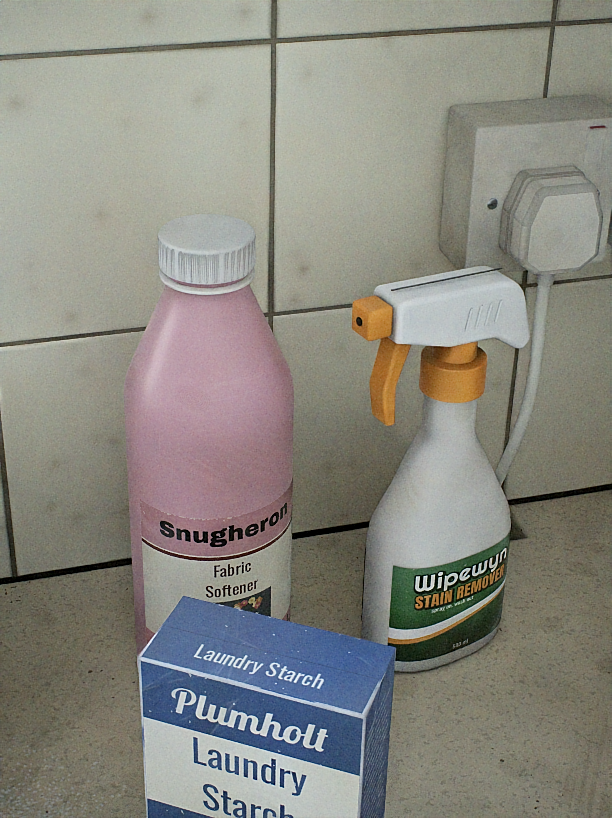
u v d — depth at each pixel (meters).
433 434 0.705
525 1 0.734
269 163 0.739
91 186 0.716
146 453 0.655
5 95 0.681
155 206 0.732
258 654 0.542
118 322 0.759
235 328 0.634
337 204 0.762
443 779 0.692
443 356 0.685
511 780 0.693
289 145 0.736
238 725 0.538
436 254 0.795
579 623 0.799
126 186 0.722
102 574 0.829
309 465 0.843
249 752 0.543
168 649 0.543
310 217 0.761
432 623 0.740
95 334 0.761
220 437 0.639
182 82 0.703
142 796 0.678
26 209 0.712
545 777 0.695
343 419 0.834
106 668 0.757
